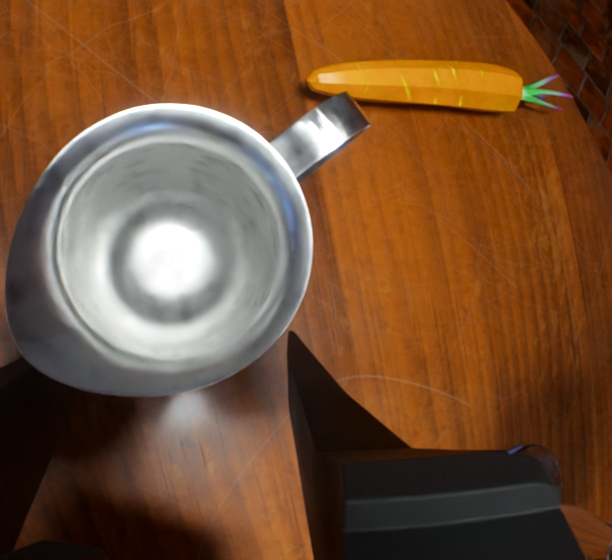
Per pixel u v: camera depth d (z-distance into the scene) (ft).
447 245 0.761
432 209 0.757
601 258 0.915
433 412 0.722
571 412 0.842
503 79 0.725
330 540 0.203
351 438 0.240
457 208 0.777
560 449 0.824
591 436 0.862
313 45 0.711
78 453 0.535
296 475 0.634
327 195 0.693
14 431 0.290
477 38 0.848
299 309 0.660
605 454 0.878
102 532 0.532
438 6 0.821
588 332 0.878
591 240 0.907
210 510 0.586
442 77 0.680
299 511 0.630
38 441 0.318
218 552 0.582
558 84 0.928
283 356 0.646
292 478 0.632
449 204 0.771
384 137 0.739
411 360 0.716
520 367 0.797
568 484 0.828
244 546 0.596
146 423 0.571
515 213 0.827
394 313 0.713
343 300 0.685
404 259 0.728
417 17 0.797
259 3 0.686
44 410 0.328
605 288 0.912
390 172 0.736
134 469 0.558
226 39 0.660
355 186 0.711
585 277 0.888
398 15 0.781
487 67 0.721
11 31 0.545
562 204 0.881
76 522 0.521
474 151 0.805
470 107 0.738
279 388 0.639
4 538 0.266
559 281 0.855
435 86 0.680
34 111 0.553
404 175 0.744
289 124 0.682
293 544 0.621
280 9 0.698
